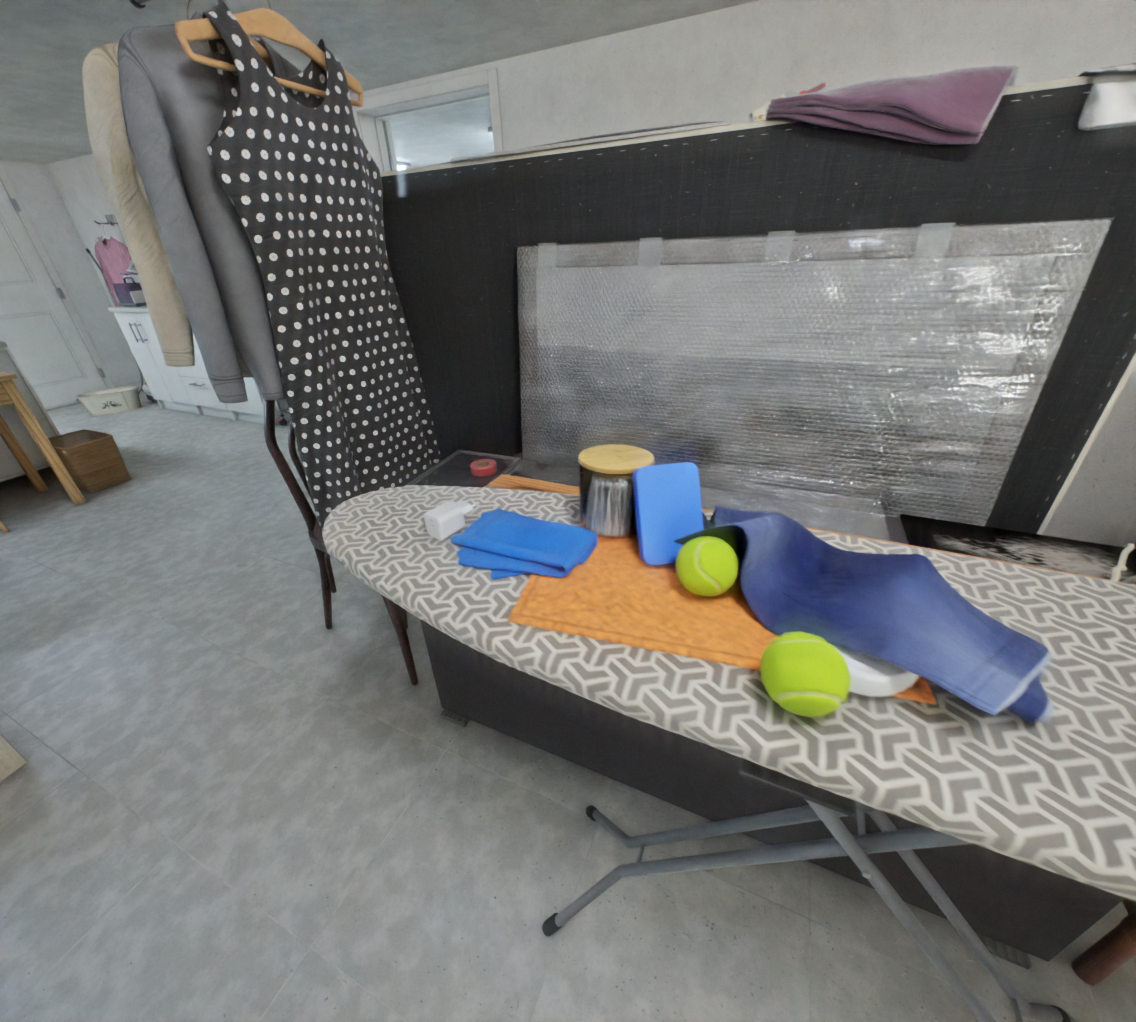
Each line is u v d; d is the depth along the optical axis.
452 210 1.223
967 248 0.817
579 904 0.910
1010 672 0.393
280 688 1.509
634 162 1.006
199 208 0.910
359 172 1.067
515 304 1.271
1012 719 0.385
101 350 4.868
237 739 1.355
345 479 1.146
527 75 2.394
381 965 0.912
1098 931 0.911
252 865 1.072
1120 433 1.289
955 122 0.756
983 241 0.806
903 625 0.413
